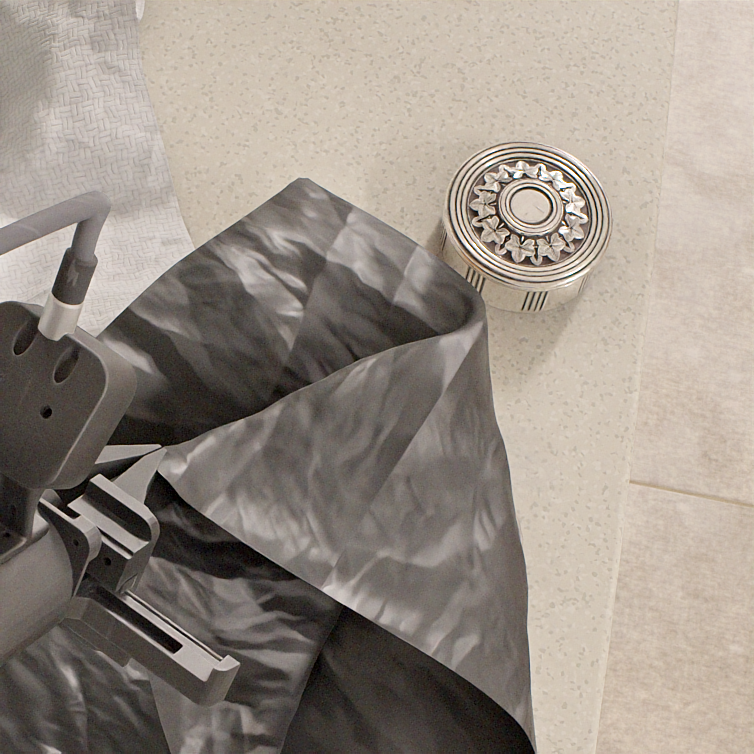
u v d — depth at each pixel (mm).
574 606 820
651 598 1778
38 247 868
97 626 673
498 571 758
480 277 849
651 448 1825
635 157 890
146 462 731
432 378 765
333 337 817
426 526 756
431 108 898
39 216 564
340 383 762
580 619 818
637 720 1741
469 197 854
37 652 812
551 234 844
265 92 901
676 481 1814
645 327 863
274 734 771
